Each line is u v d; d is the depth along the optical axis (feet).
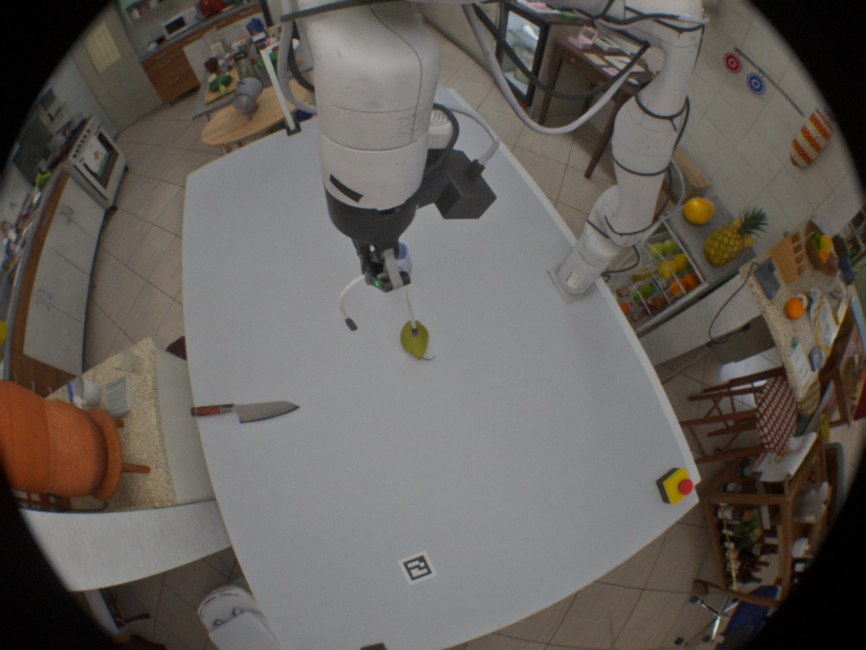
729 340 4.952
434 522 2.090
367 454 2.273
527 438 2.294
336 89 0.433
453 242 2.902
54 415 1.217
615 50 5.185
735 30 2.419
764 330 4.026
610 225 1.785
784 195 3.391
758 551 2.876
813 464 2.099
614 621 3.624
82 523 0.963
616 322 2.607
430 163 0.870
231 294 2.763
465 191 0.838
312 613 1.797
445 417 2.366
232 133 4.235
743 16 1.963
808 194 2.815
